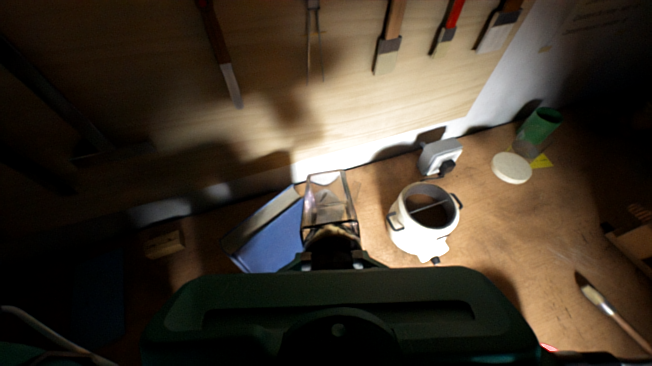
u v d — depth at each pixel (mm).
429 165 725
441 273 163
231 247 401
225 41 364
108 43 320
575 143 846
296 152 609
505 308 129
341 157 739
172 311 130
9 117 346
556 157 811
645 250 580
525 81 756
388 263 615
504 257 624
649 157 812
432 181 756
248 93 442
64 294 573
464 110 716
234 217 686
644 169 784
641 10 677
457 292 144
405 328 119
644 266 597
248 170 601
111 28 309
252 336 105
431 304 138
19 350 245
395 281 156
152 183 530
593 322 543
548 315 551
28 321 278
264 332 110
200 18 332
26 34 288
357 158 772
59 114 344
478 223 677
